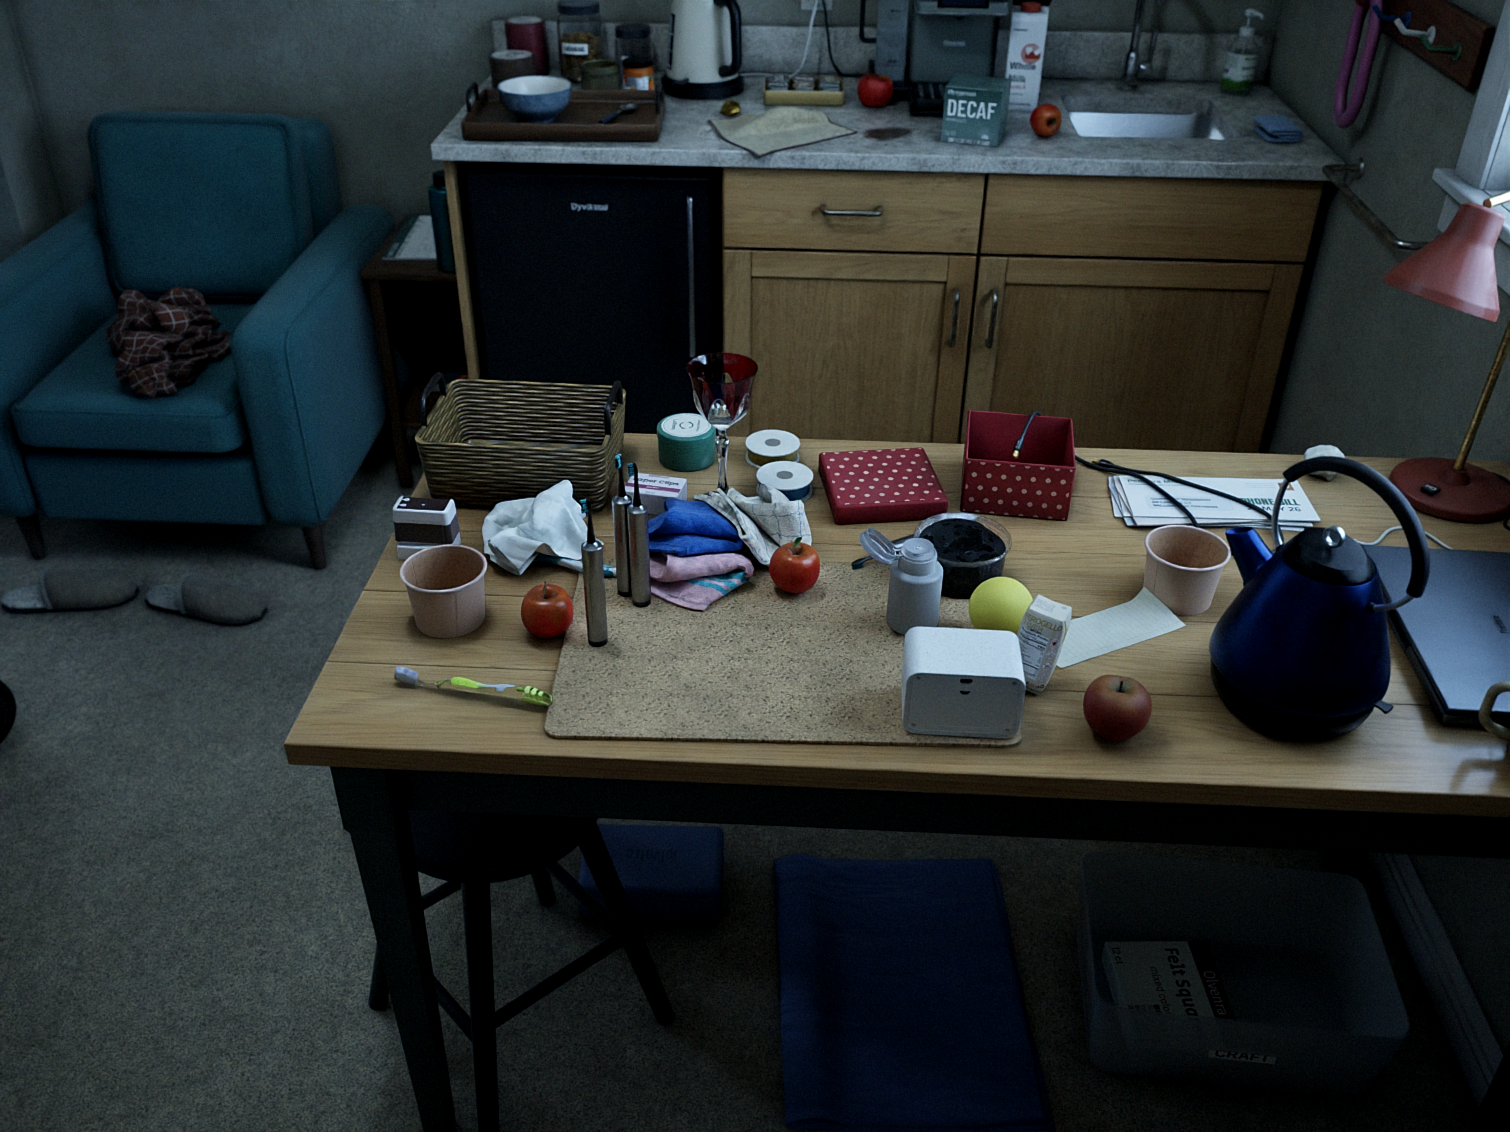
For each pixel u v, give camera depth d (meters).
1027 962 2.108
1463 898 1.994
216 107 3.206
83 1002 2.036
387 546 1.712
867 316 2.774
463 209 2.759
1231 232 2.628
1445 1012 2.006
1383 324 2.349
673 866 2.171
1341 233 2.553
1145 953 2.068
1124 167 2.552
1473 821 1.429
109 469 2.837
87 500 2.883
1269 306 2.706
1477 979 1.945
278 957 2.108
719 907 2.154
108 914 2.179
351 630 1.563
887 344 2.806
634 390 2.925
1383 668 1.377
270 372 2.667
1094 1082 1.930
